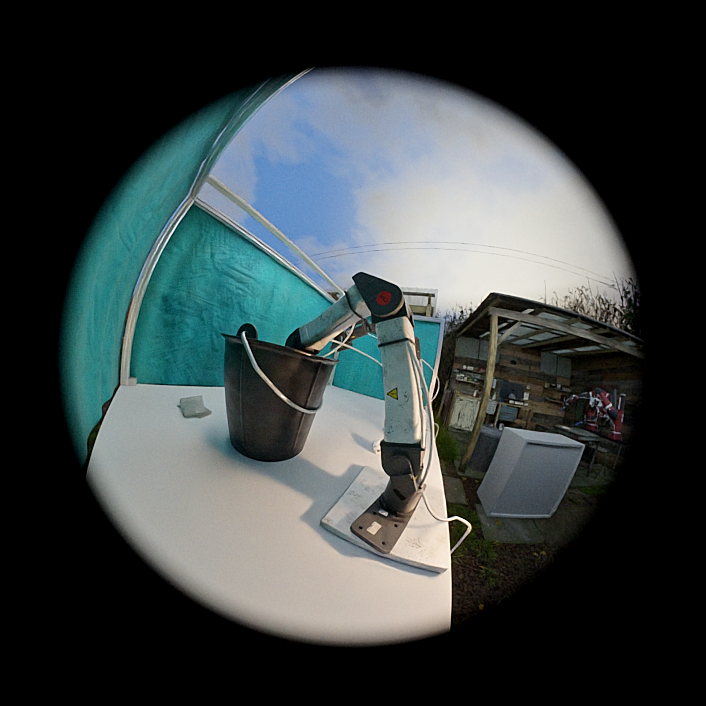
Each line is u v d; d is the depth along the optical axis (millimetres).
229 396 250
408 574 77
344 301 306
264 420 252
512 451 744
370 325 716
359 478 274
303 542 117
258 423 250
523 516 465
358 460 365
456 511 749
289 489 213
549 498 404
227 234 460
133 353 244
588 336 722
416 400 209
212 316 525
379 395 1309
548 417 2061
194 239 348
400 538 131
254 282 666
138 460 90
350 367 1455
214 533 79
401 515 167
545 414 2124
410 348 207
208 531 77
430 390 1107
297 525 143
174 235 271
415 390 212
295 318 999
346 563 95
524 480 585
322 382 329
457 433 2710
